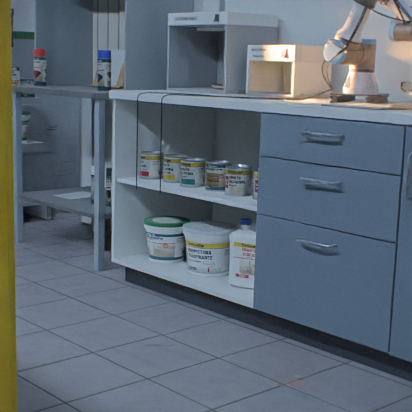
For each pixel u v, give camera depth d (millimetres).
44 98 5521
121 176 3656
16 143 4356
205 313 3316
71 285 3664
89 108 4774
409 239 2506
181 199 3909
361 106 2647
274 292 2952
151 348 2899
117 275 3851
